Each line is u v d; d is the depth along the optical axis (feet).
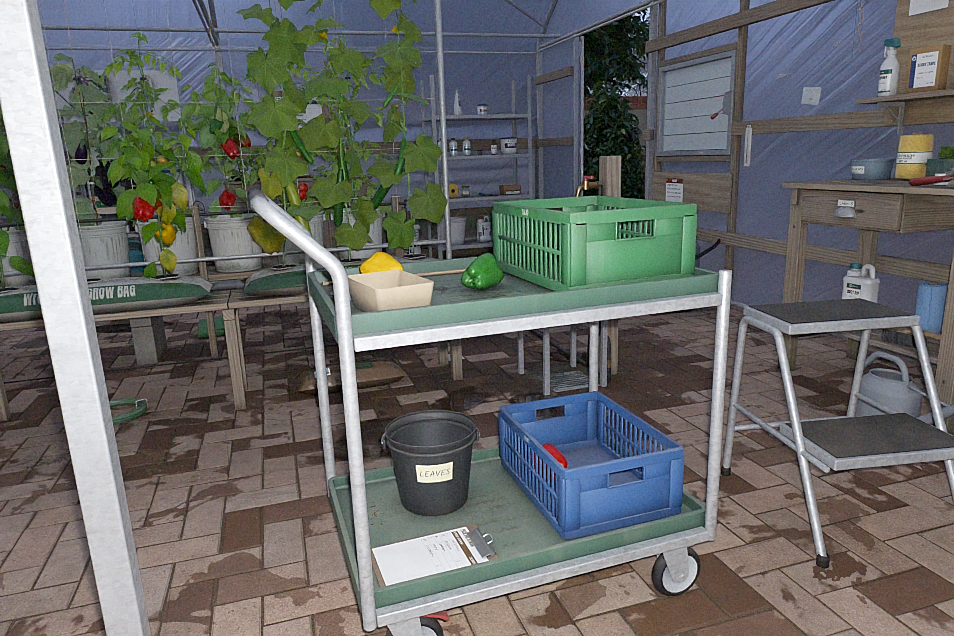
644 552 4.555
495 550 4.561
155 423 8.639
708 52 13.282
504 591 4.232
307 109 19.426
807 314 5.823
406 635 4.168
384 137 9.745
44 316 2.900
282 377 10.302
